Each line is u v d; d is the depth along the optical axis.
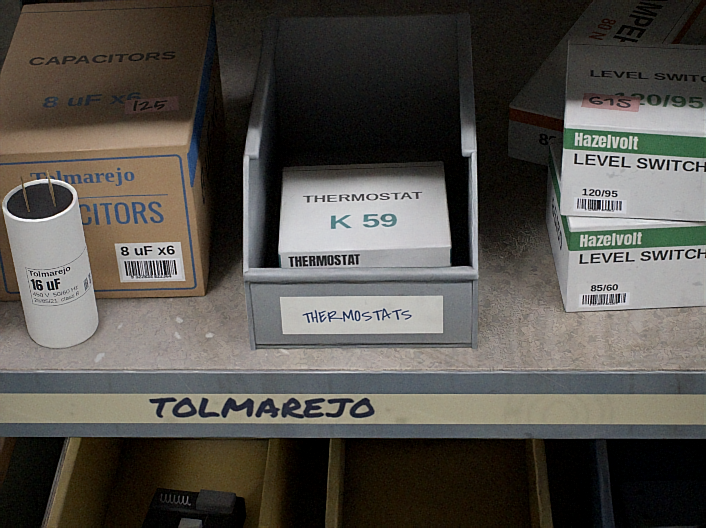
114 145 0.854
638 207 0.851
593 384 0.854
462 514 1.215
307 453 1.280
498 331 0.878
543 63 1.032
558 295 0.902
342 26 0.971
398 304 0.849
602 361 0.855
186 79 0.905
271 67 0.923
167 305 0.908
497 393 0.861
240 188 1.001
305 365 0.861
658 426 0.871
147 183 0.865
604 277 0.874
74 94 0.901
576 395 0.859
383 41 0.977
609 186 0.845
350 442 1.283
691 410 0.862
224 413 0.878
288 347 0.872
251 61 1.130
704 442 1.268
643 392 0.856
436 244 0.863
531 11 1.174
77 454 1.110
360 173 0.921
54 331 0.872
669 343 0.865
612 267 0.870
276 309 0.855
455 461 1.261
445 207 0.891
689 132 0.820
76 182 0.866
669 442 1.269
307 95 1.002
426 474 1.251
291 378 0.861
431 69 0.987
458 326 0.858
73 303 0.865
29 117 0.884
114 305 0.910
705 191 0.840
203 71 0.928
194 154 0.877
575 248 0.861
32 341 0.887
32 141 0.864
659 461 1.253
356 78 0.993
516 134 1.004
